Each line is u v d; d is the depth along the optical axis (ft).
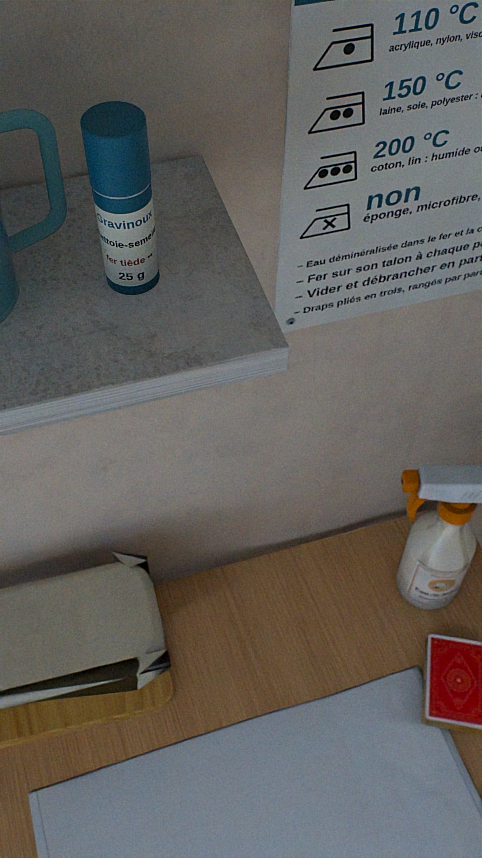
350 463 2.871
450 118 1.844
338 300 2.197
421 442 2.902
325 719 2.728
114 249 1.393
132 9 1.465
